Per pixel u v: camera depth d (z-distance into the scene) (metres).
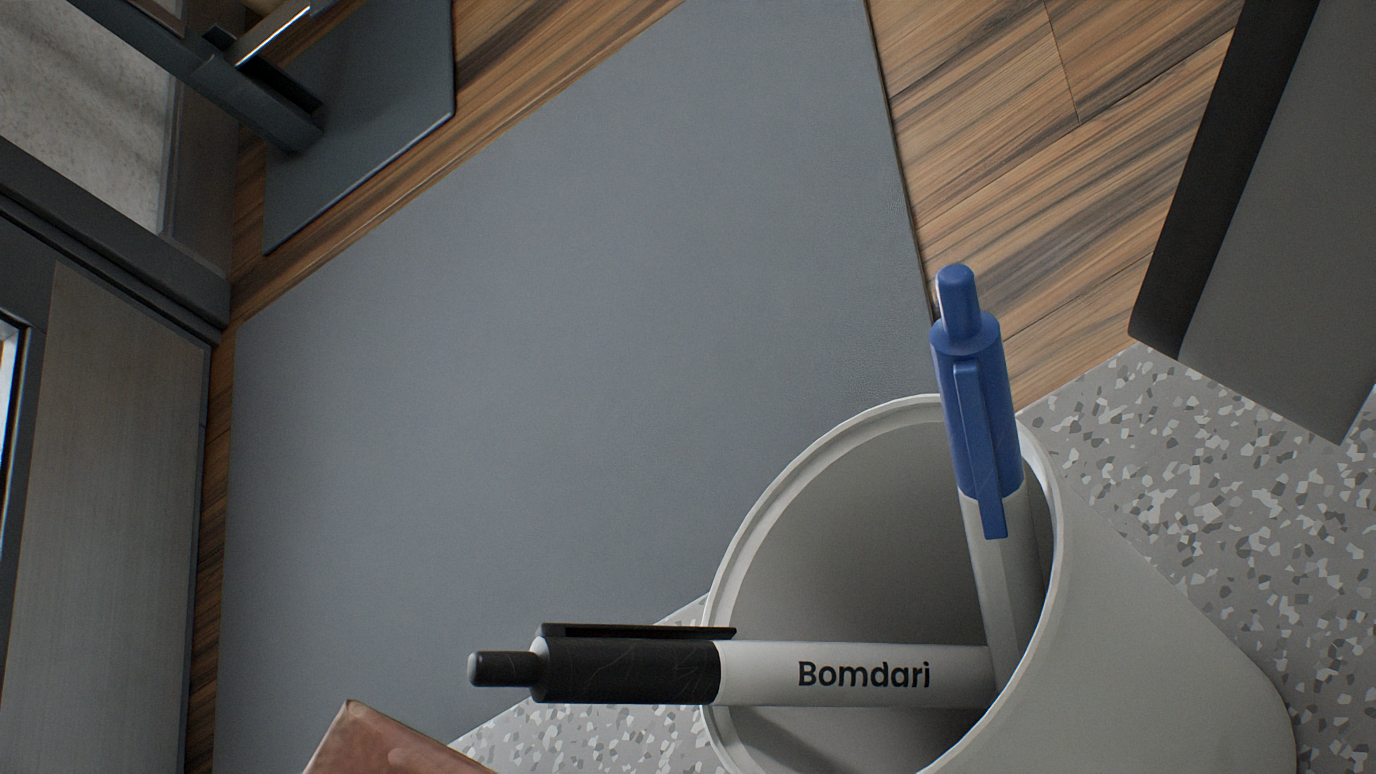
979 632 0.432
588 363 2.164
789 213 2.074
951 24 2.058
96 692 2.231
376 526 2.265
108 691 2.244
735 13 2.277
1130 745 0.371
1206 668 0.389
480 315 2.319
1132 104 1.861
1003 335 1.833
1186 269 0.063
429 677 2.098
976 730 0.348
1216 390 0.463
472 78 2.559
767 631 0.405
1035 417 0.491
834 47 2.146
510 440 2.187
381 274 2.480
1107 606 0.365
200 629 2.393
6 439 2.319
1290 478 0.441
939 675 0.395
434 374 2.323
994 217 1.904
